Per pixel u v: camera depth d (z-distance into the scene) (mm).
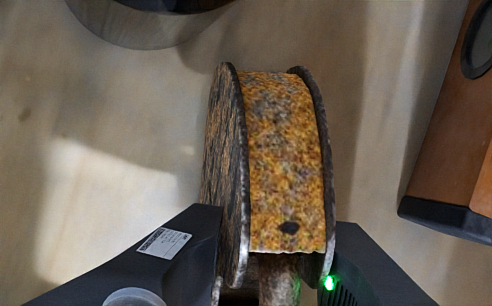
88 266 304
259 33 314
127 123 306
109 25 251
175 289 224
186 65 309
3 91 296
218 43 311
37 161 299
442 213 285
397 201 327
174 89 309
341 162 322
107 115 304
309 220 233
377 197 325
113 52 304
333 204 233
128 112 306
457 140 296
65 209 302
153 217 308
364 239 245
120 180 306
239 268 230
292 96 252
